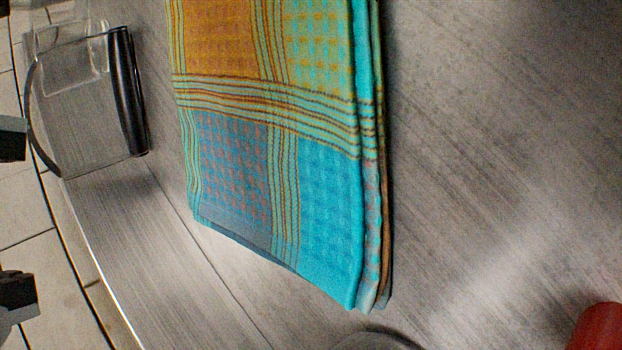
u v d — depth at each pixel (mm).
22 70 452
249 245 236
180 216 373
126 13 328
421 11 126
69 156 370
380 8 138
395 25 136
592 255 105
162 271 330
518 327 136
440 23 122
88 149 384
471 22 114
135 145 354
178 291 324
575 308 114
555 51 97
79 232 328
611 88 87
